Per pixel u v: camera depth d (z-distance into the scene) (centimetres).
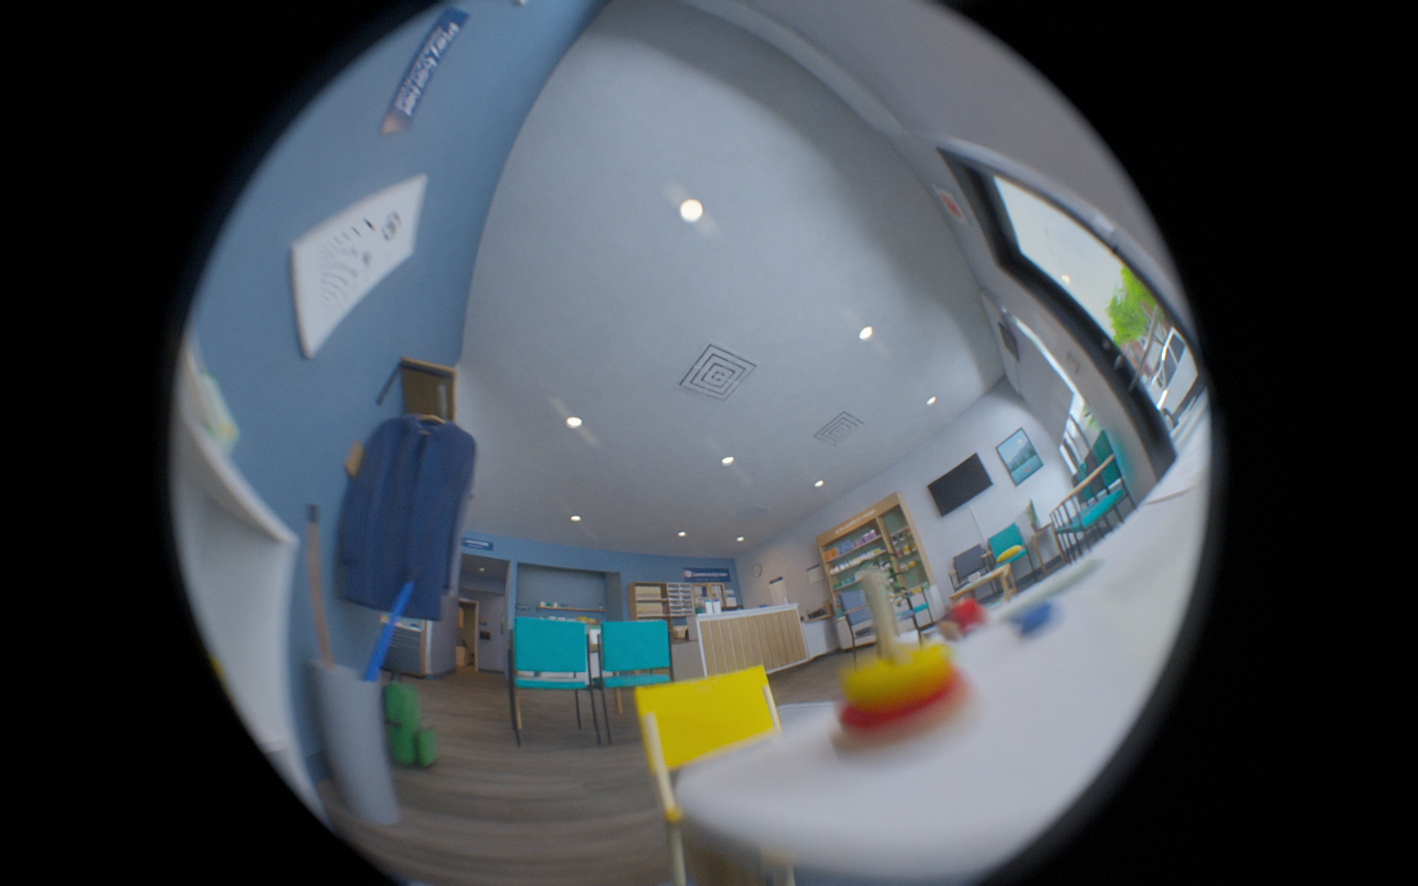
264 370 21.1
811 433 374.8
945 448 400.2
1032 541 249.4
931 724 10.0
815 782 10.6
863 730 12.8
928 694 11.6
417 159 42.0
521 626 164.7
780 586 628.2
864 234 175.3
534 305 198.0
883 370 296.2
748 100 99.8
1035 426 269.7
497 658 709.7
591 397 282.4
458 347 197.8
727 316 232.0
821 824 6.2
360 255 43.4
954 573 344.1
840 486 516.4
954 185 97.9
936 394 338.5
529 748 116.8
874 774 9.1
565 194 138.9
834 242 182.5
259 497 23.1
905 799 5.6
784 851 5.4
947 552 363.3
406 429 96.2
